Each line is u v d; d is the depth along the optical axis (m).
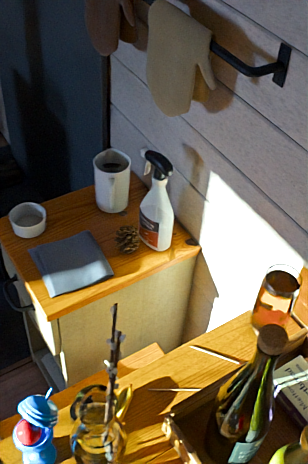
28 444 0.729
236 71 0.932
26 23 1.663
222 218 1.153
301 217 0.927
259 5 0.823
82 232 1.257
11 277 1.379
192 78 0.899
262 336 0.622
